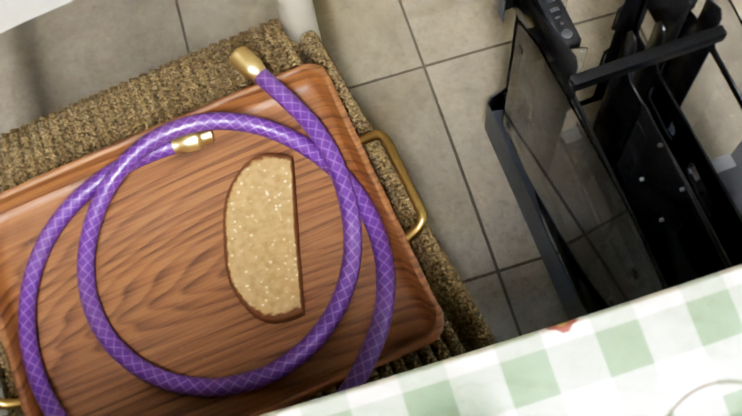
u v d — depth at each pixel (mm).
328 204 811
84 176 828
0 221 821
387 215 783
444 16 1399
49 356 776
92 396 762
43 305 793
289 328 774
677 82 1080
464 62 1370
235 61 819
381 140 800
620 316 461
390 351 754
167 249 804
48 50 1421
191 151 825
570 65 923
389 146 796
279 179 806
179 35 1415
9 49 1426
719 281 464
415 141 1330
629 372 451
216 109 831
